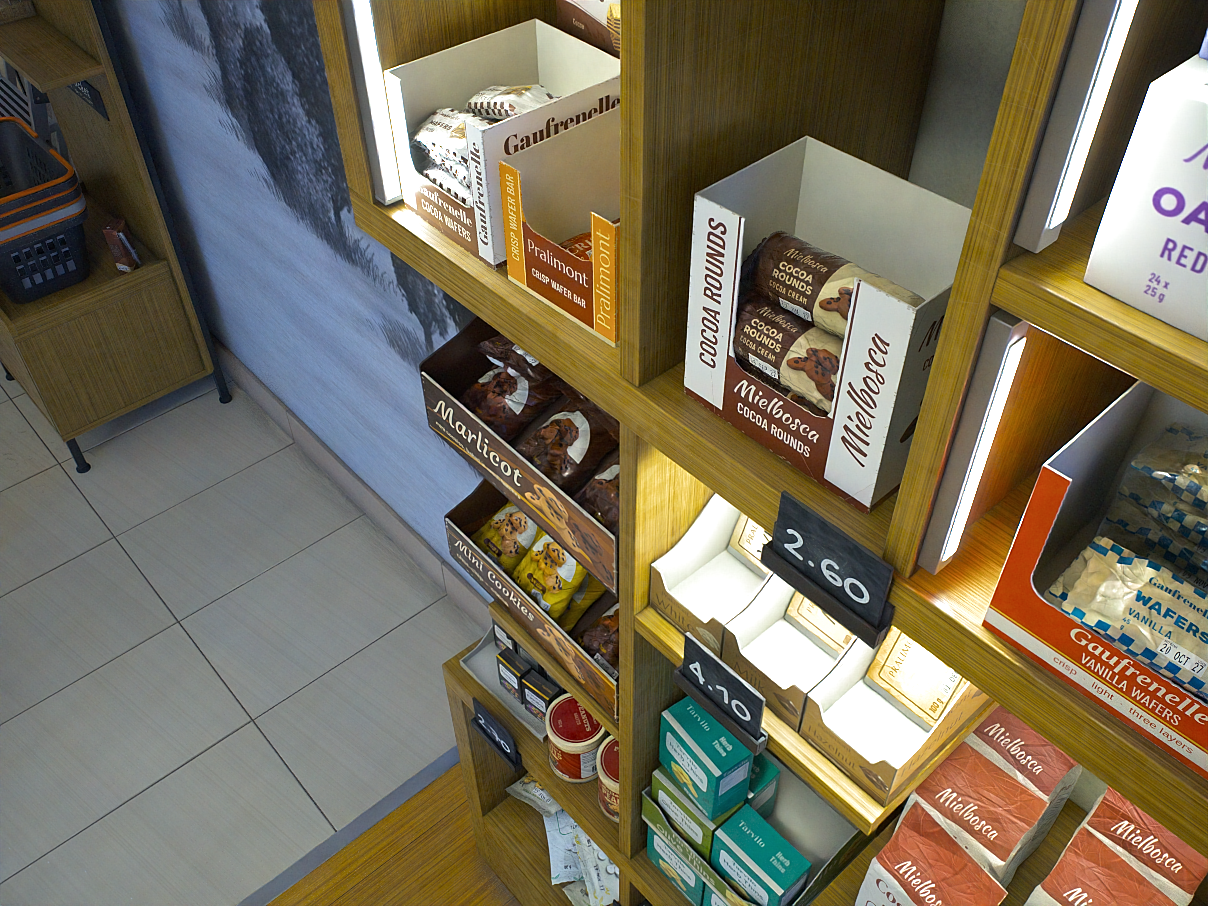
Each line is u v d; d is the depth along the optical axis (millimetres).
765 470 707
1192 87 409
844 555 655
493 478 1064
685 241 713
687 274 734
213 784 1958
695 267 685
